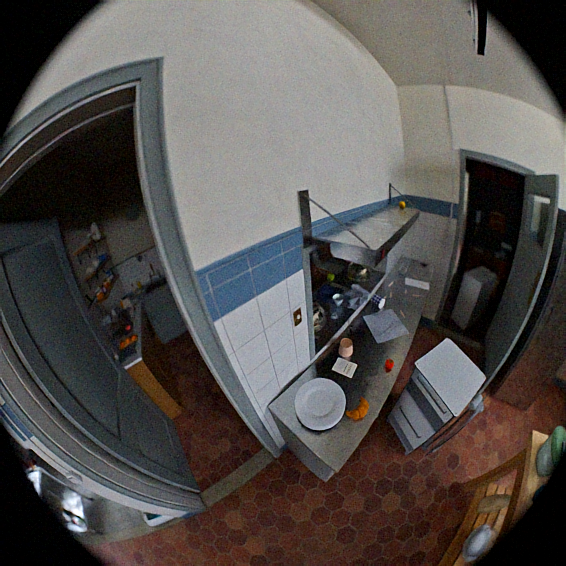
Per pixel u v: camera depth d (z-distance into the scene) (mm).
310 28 390
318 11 345
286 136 550
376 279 1659
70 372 364
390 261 1817
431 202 1593
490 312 1893
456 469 604
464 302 1852
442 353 898
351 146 833
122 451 448
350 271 1722
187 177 384
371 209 1157
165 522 488
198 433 1404
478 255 2254
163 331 2503
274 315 739
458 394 627
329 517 700
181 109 299
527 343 562
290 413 815
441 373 787
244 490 949
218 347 571
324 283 1816
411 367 1731
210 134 382
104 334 1101
